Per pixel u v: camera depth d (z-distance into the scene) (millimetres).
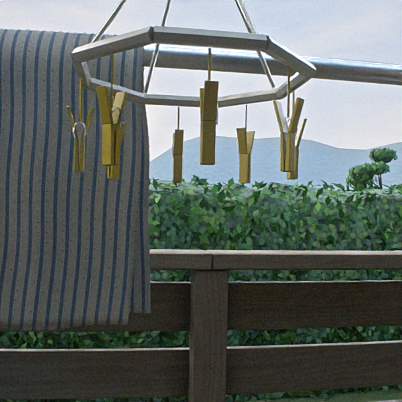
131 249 691
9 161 662
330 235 3215
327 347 1036
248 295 1011
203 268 927
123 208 688
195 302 929
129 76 686
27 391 939
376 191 3520
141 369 974
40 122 661
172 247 3016
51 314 666
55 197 664
